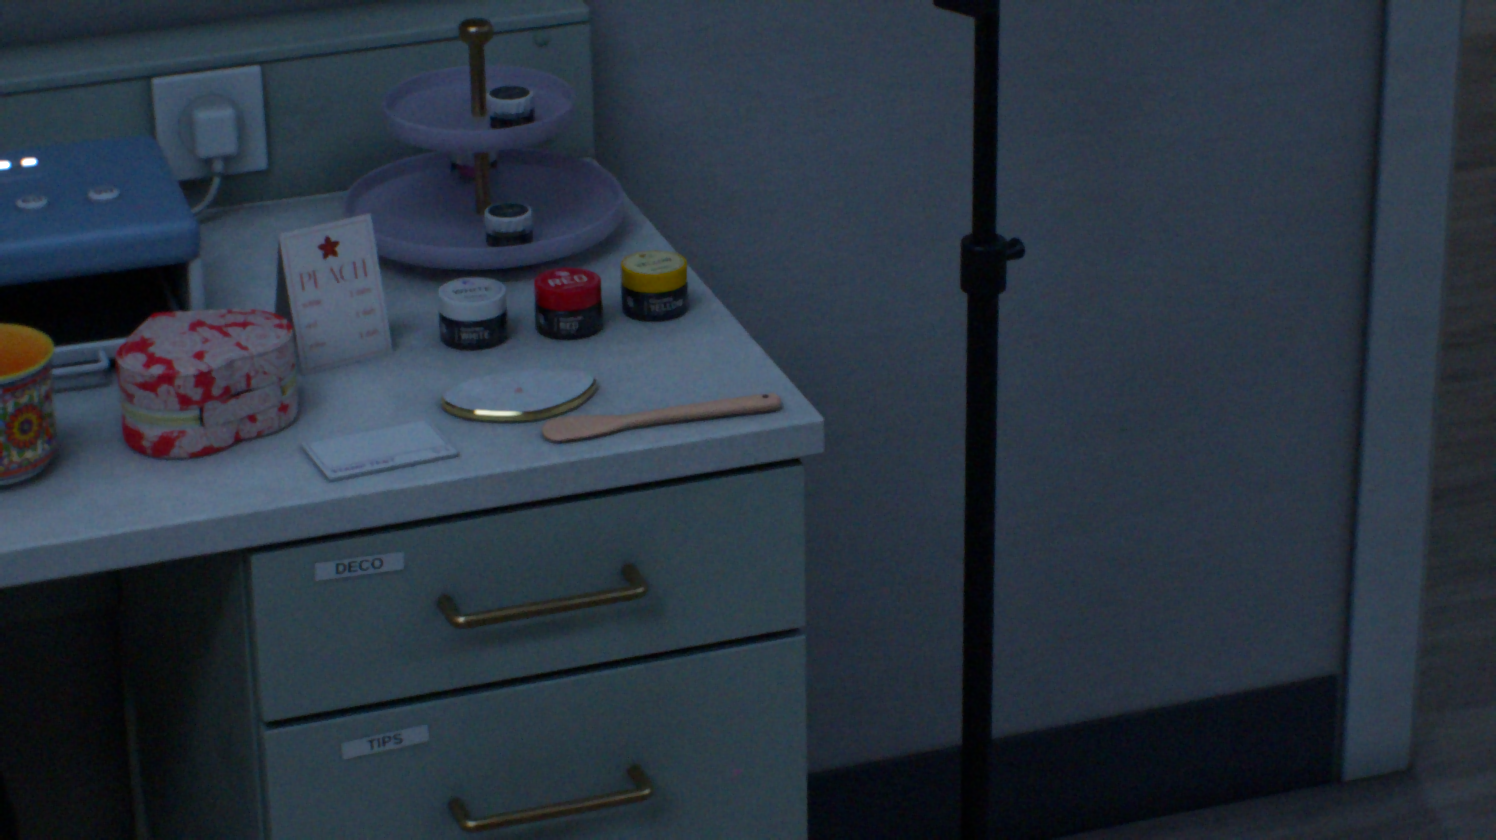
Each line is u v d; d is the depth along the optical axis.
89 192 2.673
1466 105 5.281
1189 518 3.451
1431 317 3.438
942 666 3.425
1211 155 3.305
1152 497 3.428
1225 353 3.392
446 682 2.561
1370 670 3.576
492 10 2.965
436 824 2.603
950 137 3.212
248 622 2.515
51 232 2.617
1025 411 3.346
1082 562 3.431
